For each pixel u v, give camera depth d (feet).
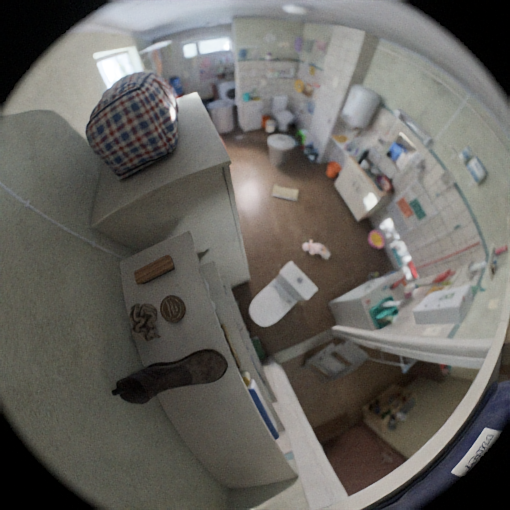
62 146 0.624
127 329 1.273
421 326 2.829
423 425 2.456
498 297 0.964
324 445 4.840
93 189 1.206
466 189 2.542
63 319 0.593
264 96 8.725
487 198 1.740
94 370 0.668
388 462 1.865
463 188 2.658
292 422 2.071
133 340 1.288
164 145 1.081
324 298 7.448
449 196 3.419
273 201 8.813
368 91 3.592
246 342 3.327
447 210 3.729
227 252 3.292
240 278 6.160
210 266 2.641
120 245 1.621
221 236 2.571
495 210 1.521
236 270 4.860
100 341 0.870
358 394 6.007
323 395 6.112
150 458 0.511
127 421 0.638
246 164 9.588
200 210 1.782
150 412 0.927
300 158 9.854
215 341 1.335
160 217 1.584
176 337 1.330
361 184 6.950
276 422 1.934
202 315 1.394
